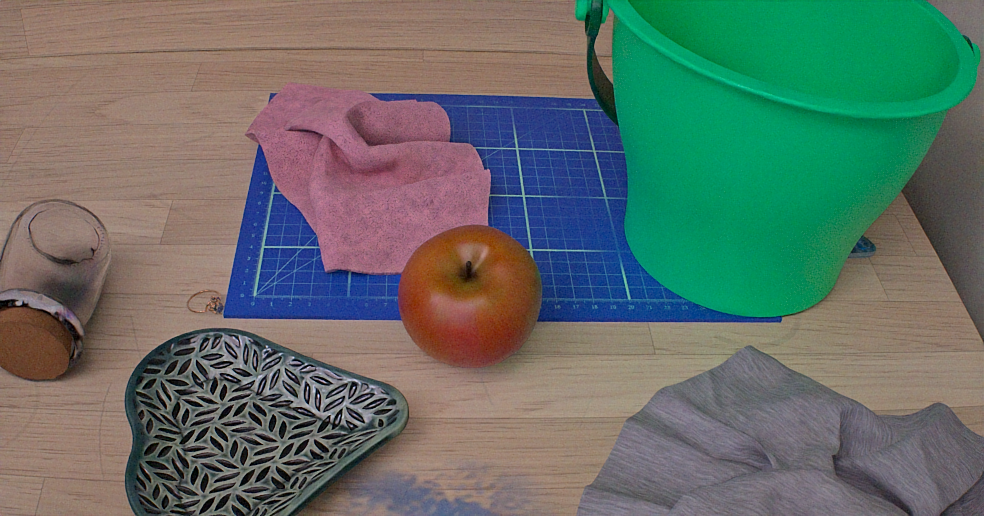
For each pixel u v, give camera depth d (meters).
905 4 0.508
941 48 0.483
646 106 0.465
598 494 0.425
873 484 0.437
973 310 0.674
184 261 0.539
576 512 0.435
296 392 0.463
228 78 0.685
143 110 0.650
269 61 0.705
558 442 0.464
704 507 0.409
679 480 0.447
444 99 0.672
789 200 0.451
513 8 0.705
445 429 0.465
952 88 0.427
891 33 0.525
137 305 0.511
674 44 0.429
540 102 0.677
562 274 0.547
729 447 0.453
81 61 0.698
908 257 0.585
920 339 0.531
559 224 0.579
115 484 0.426
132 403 0.437
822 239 0.480
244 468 0.433
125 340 0.492
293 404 0.462
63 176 0.591
